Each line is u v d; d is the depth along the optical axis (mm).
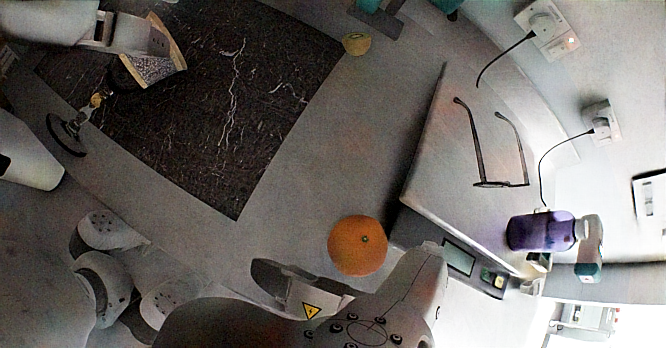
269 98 273
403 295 112
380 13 353
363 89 321
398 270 133
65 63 174
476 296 328
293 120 278
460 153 300
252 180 251
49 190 683
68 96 177
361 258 224
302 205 265
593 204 522
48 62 159
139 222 202
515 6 266
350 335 67
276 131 269
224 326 56
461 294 317
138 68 170
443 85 317
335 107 301
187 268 939
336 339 65
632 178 327
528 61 345
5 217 496
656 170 241
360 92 318
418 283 119
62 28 51
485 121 338
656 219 312
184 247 215
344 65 319
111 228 362
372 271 232
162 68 192
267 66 280
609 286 635
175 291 417
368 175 298
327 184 279
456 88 327
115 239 366
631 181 338
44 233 644
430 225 281
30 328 71
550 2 202
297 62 295
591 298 714
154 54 138
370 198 293
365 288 271
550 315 1851
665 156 196
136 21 101
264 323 67
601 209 507
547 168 494
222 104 253
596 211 533
